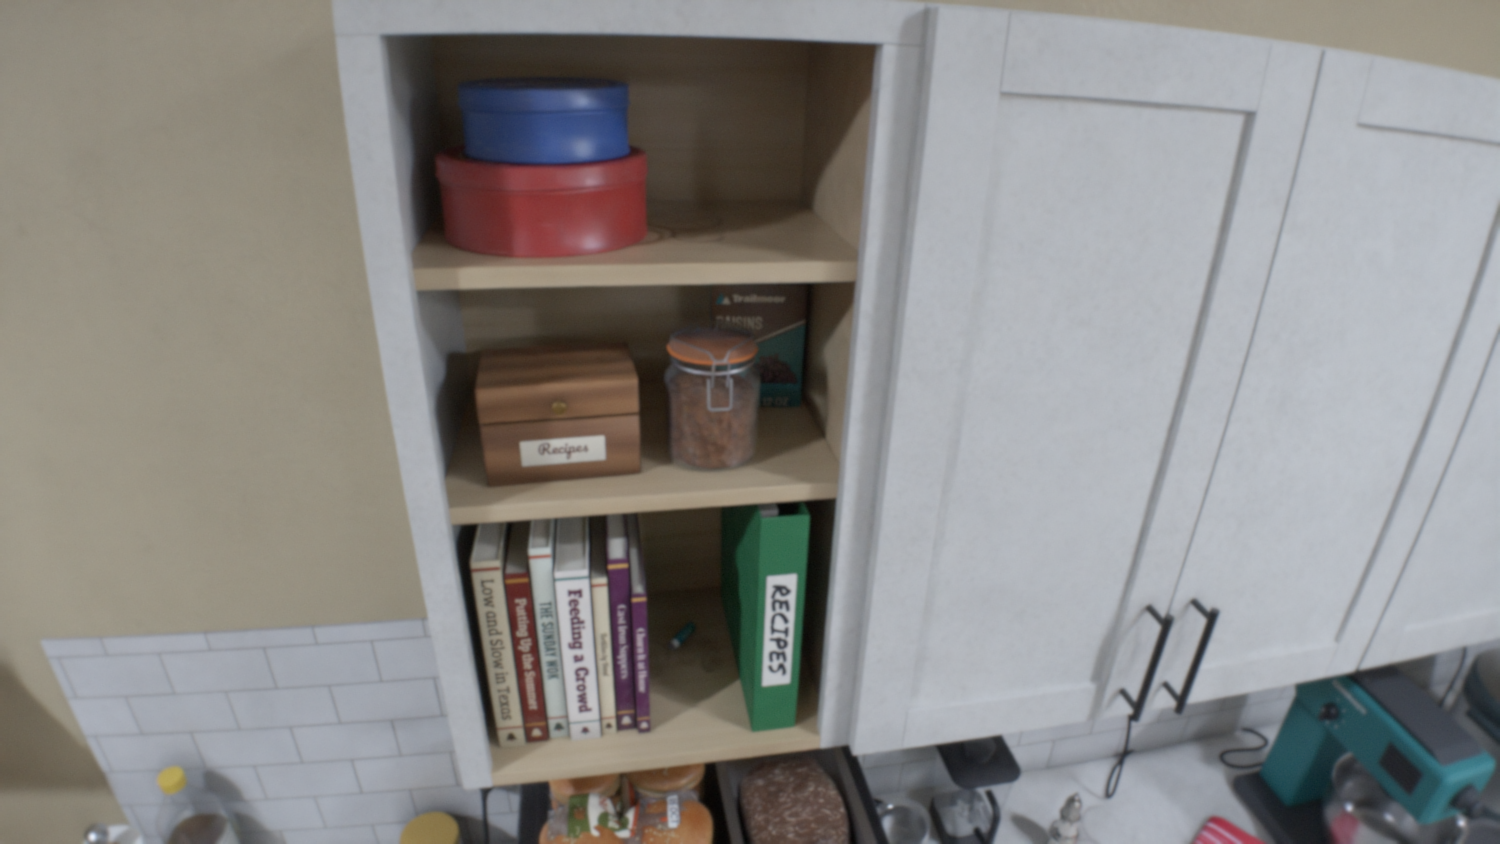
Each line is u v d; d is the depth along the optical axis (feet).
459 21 1.872
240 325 3.034
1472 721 4.578
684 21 1.972
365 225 2.031
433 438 2.326
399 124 2.237
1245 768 5.112
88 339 2.926
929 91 2.100
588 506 2.597
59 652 3.442
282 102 2.733
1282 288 2.582
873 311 2.410
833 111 2.713
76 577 3.332
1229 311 2.580
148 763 3.804
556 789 3.417
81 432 3.071
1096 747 5.136
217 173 2.785
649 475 2.735
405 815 4.261
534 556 2.728
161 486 3.241
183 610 3.507
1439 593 3.552
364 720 3.932
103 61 2.538
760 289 3.036
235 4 2.564
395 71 2.193
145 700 3.642
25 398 2.962
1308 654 3.472
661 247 2.469
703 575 3.930
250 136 2.757
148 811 3.937
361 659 3.772
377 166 1.976
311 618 3.654
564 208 2.273
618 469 2.708
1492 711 4.479
